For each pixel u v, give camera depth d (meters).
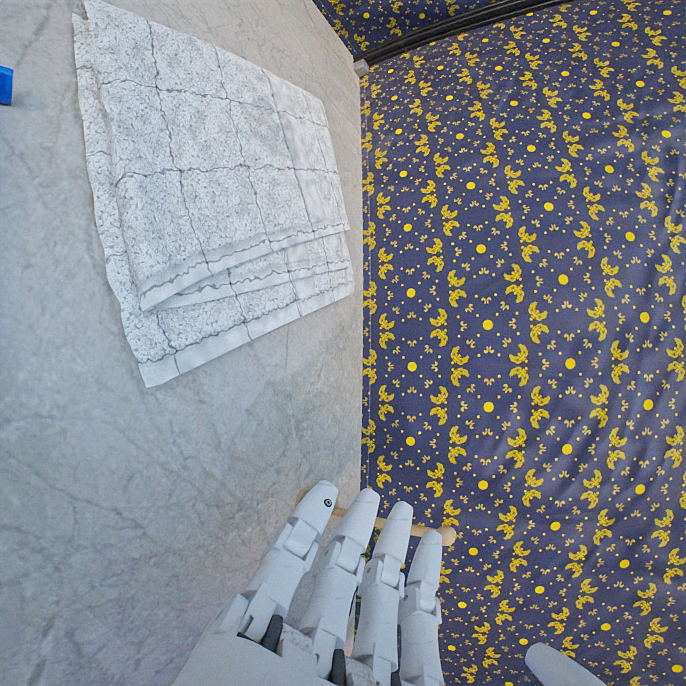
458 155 0.238
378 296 0.275
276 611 0.057
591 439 0.164
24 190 0.059
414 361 0.250
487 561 0.191
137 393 0.103
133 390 0.101
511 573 0.178
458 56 0.236
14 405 0.060
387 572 0.089
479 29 0.220
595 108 0.160
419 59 0.265
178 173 0.102
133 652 0.072
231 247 0.130
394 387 0.258
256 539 0.150
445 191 0.244
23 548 0.053
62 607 0.057
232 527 0.137
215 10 0.114
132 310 0.095
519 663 0.150
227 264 0.128
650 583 0.113
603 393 0.163
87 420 0.083
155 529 0.099
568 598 0.146
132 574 0.084
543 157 0.193
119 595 0.076
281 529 0.087
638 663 0.100
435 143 0.251
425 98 0.259
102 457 0.086
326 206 0.204
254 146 0.140
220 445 0.138
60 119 0.064
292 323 0.193
